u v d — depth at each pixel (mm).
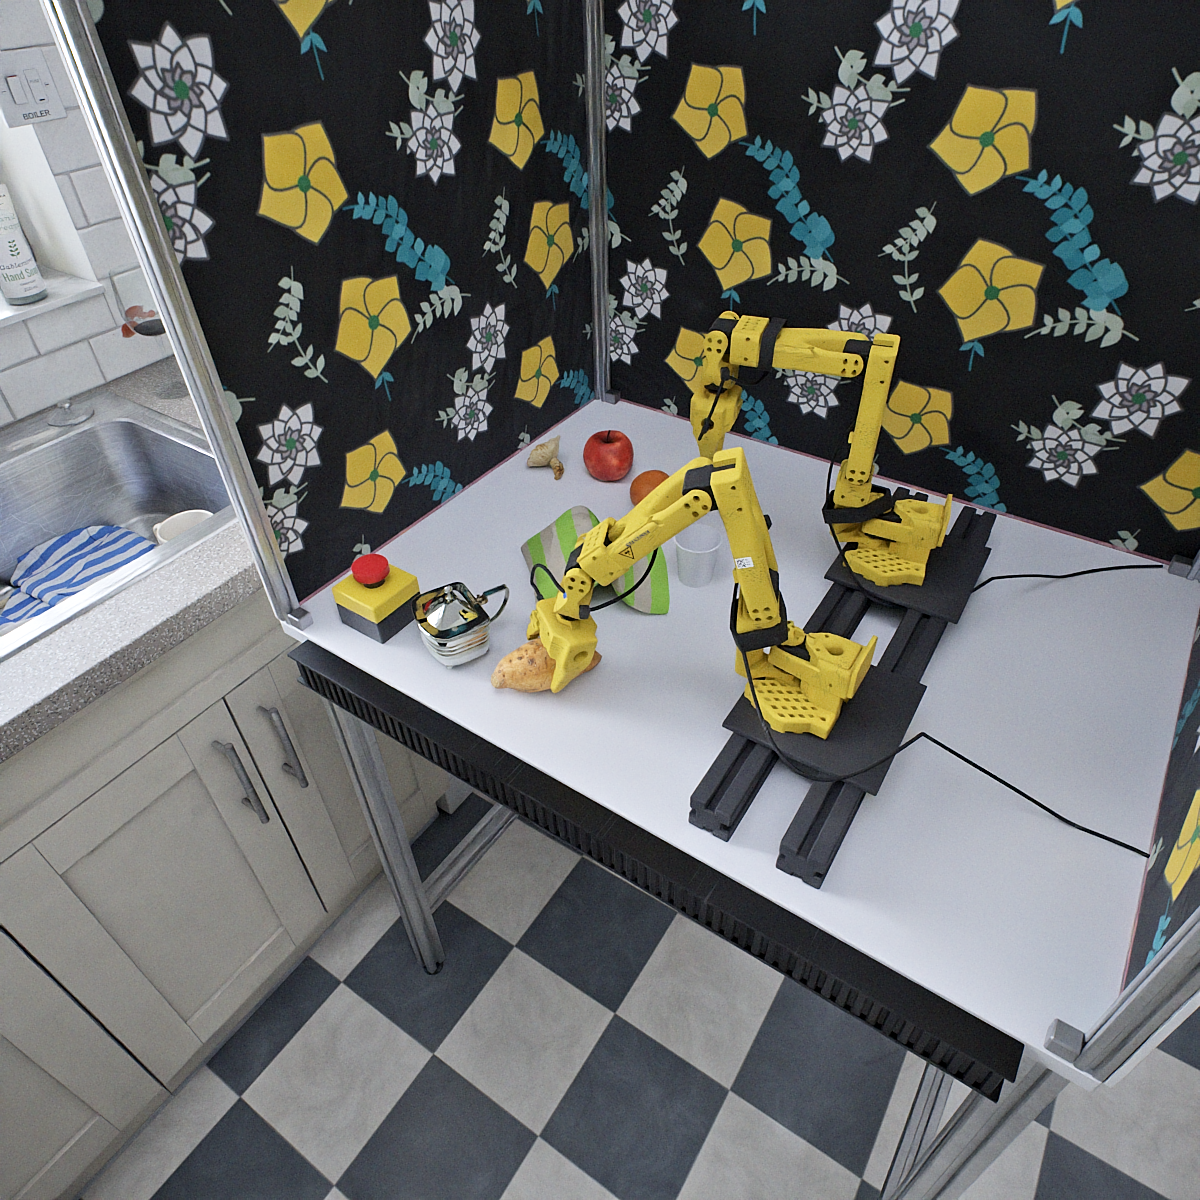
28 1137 1074
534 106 995
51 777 923
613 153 1107
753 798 744
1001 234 899
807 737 744
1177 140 774
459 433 1097
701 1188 1264
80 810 960
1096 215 841
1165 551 986
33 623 916
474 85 908
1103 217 839
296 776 1203
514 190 1019
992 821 727
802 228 1019
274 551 885
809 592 968
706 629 923
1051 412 972
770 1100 1353
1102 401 935
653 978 1509
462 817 1781
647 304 1209
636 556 689
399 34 808
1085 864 694
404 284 926
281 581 913
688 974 1513
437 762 841
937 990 618
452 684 867
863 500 880
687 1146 1306
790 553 1025
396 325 938
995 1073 581
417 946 1466
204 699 1056
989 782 759
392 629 918
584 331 1253
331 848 1396
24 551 1239
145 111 646
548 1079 1384
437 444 1068
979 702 833
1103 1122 1320
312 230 805
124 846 1041
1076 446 978
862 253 995
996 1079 585
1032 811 734
